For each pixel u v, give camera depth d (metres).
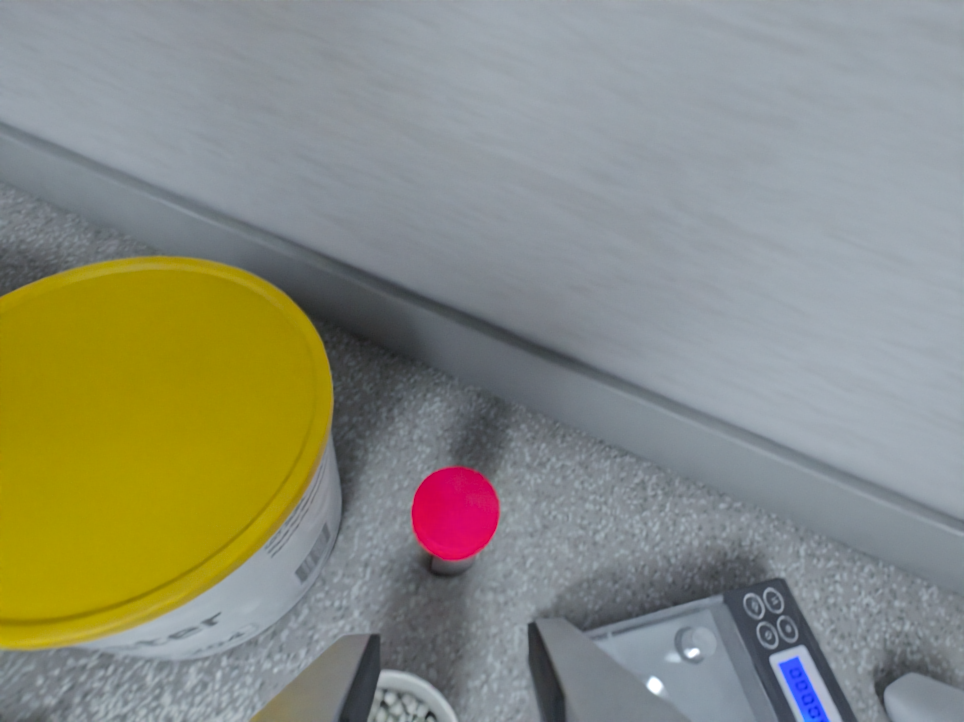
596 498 0.333
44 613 0.156
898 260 0.202
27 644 0.150
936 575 0.322
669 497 0.340
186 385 0.204
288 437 0.198
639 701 0.080
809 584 0.320
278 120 0.272
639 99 0.196
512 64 0.204
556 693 0.087
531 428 0.356
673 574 0.312
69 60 0.300
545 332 0.314
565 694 0.085
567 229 0.252
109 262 0.231
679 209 0.222
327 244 0.333
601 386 0.313
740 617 0.264
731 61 0.175
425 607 0.284
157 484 0.182
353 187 0.287
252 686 0.254
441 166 0.254
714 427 0.305
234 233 0.344
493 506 0.253
